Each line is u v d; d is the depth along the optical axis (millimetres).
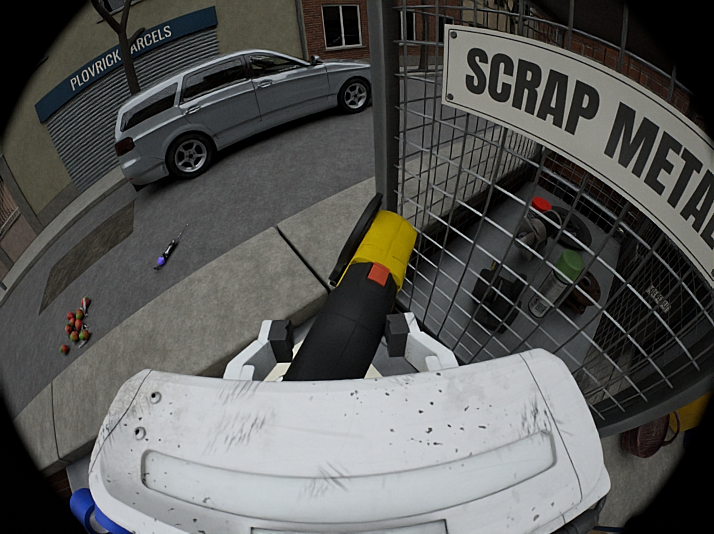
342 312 135
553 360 88
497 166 255
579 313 546
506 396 78
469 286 671
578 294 534
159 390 78
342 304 139
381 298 147
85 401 336
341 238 623
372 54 276
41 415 256
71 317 1502
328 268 567
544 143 186
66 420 283
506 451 62
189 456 58
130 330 478
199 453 60
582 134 147
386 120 341
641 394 166
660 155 88
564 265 448
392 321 132
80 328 1457
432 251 805
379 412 79
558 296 498
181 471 54
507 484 51
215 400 79
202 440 64
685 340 527
